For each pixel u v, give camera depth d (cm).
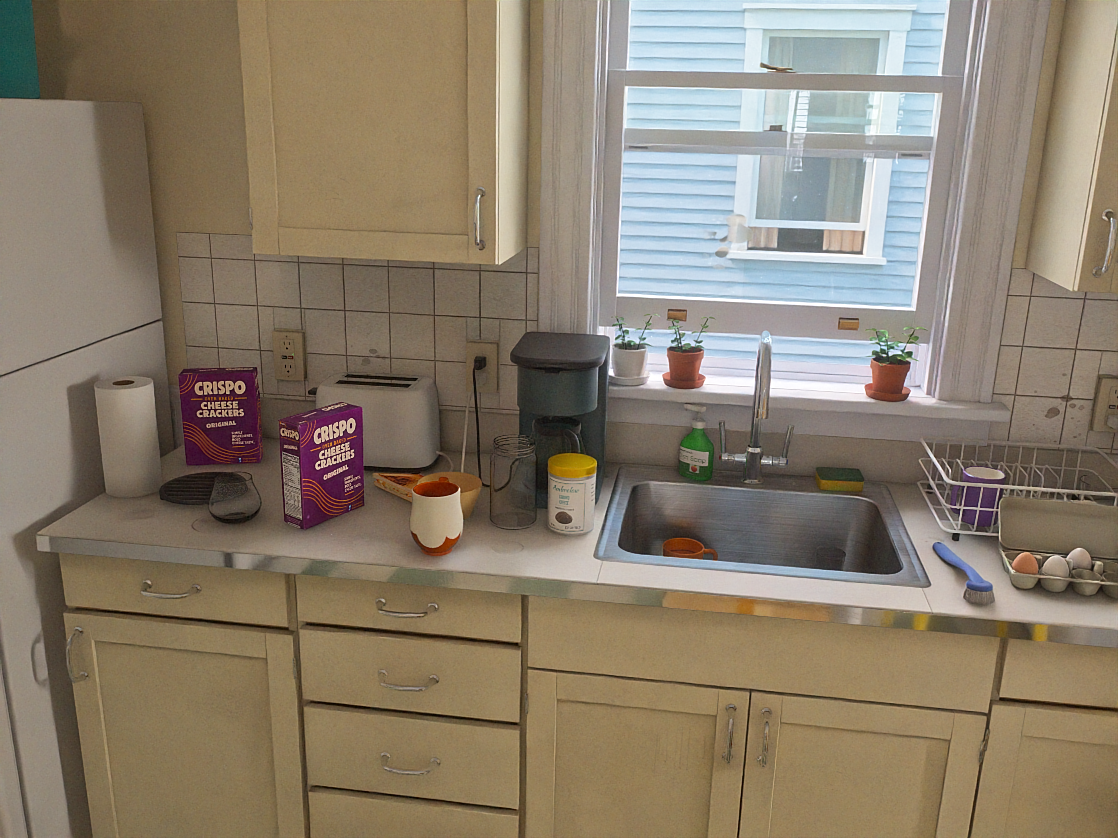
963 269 210.9
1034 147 204.3
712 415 228.1
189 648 195.8
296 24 188.3
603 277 229.4
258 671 195.9
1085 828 179.1
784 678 178.8
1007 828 181.4
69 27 226.8
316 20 187.5
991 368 215.7
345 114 191.6
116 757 207.0
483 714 190.1
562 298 225.6
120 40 225.9
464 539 190.4
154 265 232.8
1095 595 173.9
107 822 211.2
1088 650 168.9
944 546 188.7
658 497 223.2
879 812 184.3
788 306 225.0
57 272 198.5
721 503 221.3
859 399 218.4
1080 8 187.3
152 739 204.4
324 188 196.3
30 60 194.2
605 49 212.7
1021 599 171.8
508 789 194.0
